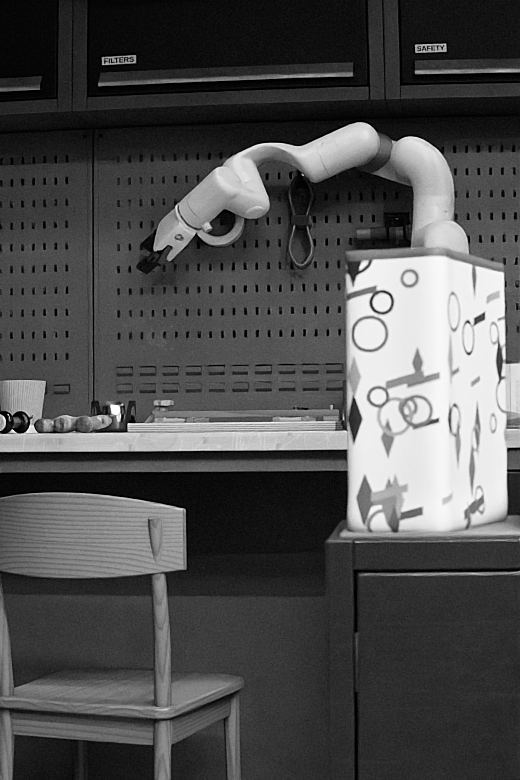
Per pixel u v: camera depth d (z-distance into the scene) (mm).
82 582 3486
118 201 3507
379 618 1516
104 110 3244
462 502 1590
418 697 1510
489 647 1504
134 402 3187
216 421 3389
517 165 3317
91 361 3427
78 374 3430
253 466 2883
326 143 3157
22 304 3449
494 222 3321
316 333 3446
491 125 3326
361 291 1582
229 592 3443
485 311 1667
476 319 1640
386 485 1569
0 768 2827
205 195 3148
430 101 3183
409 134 3348
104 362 3423
